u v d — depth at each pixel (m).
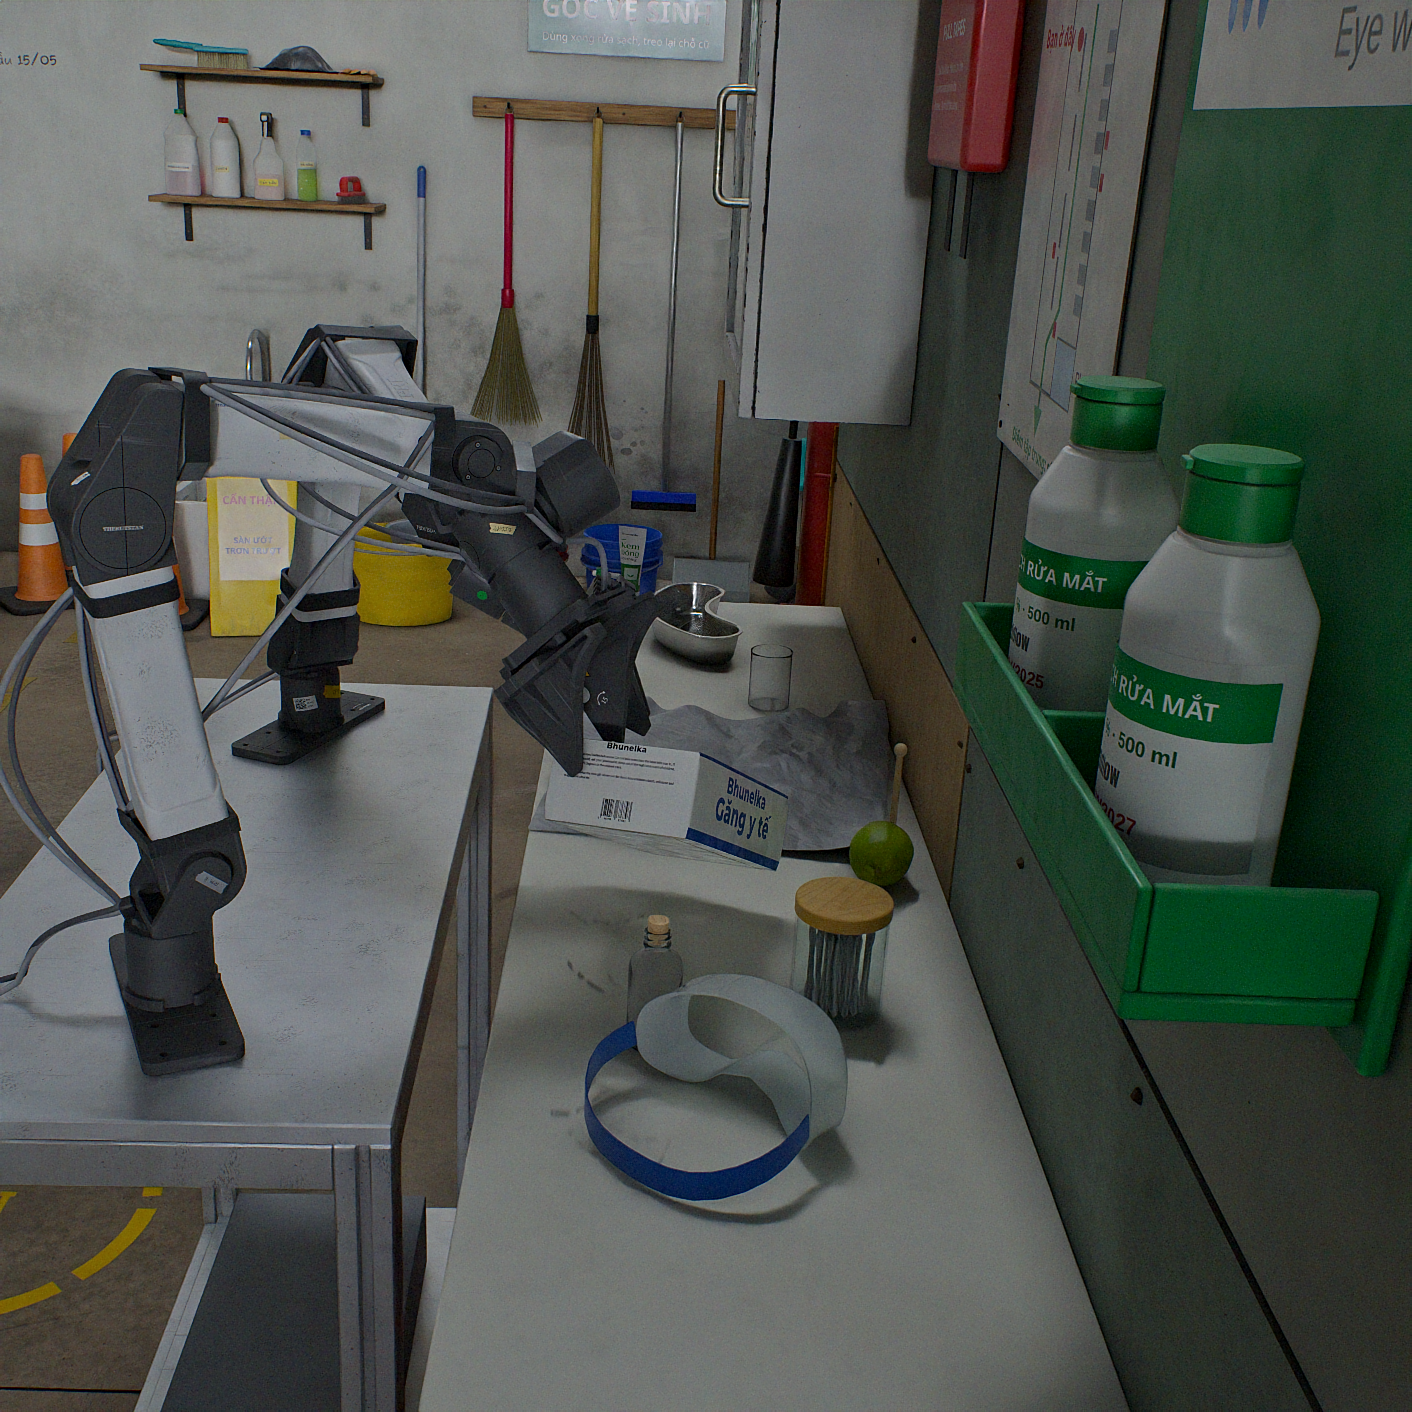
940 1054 1.178
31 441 5.425
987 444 1.328
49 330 5.301
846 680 1.968
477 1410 0.833
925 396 1.641
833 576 2.383
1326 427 0.633
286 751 1.643
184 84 5.044
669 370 5.313
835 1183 1.028
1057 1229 0.995
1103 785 0.647
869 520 2.019
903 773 1.682
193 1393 1.658
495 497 1.105
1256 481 0.588
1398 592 0.567
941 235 1.585
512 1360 0.868
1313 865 0.629
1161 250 0.888
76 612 1.109
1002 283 1.295
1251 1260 0.704
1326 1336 0.627
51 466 5.455
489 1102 1.093
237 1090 1.094
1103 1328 0.914
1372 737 0.582
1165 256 0.843
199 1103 1.078
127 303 5.277
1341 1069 0.623
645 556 5.110
